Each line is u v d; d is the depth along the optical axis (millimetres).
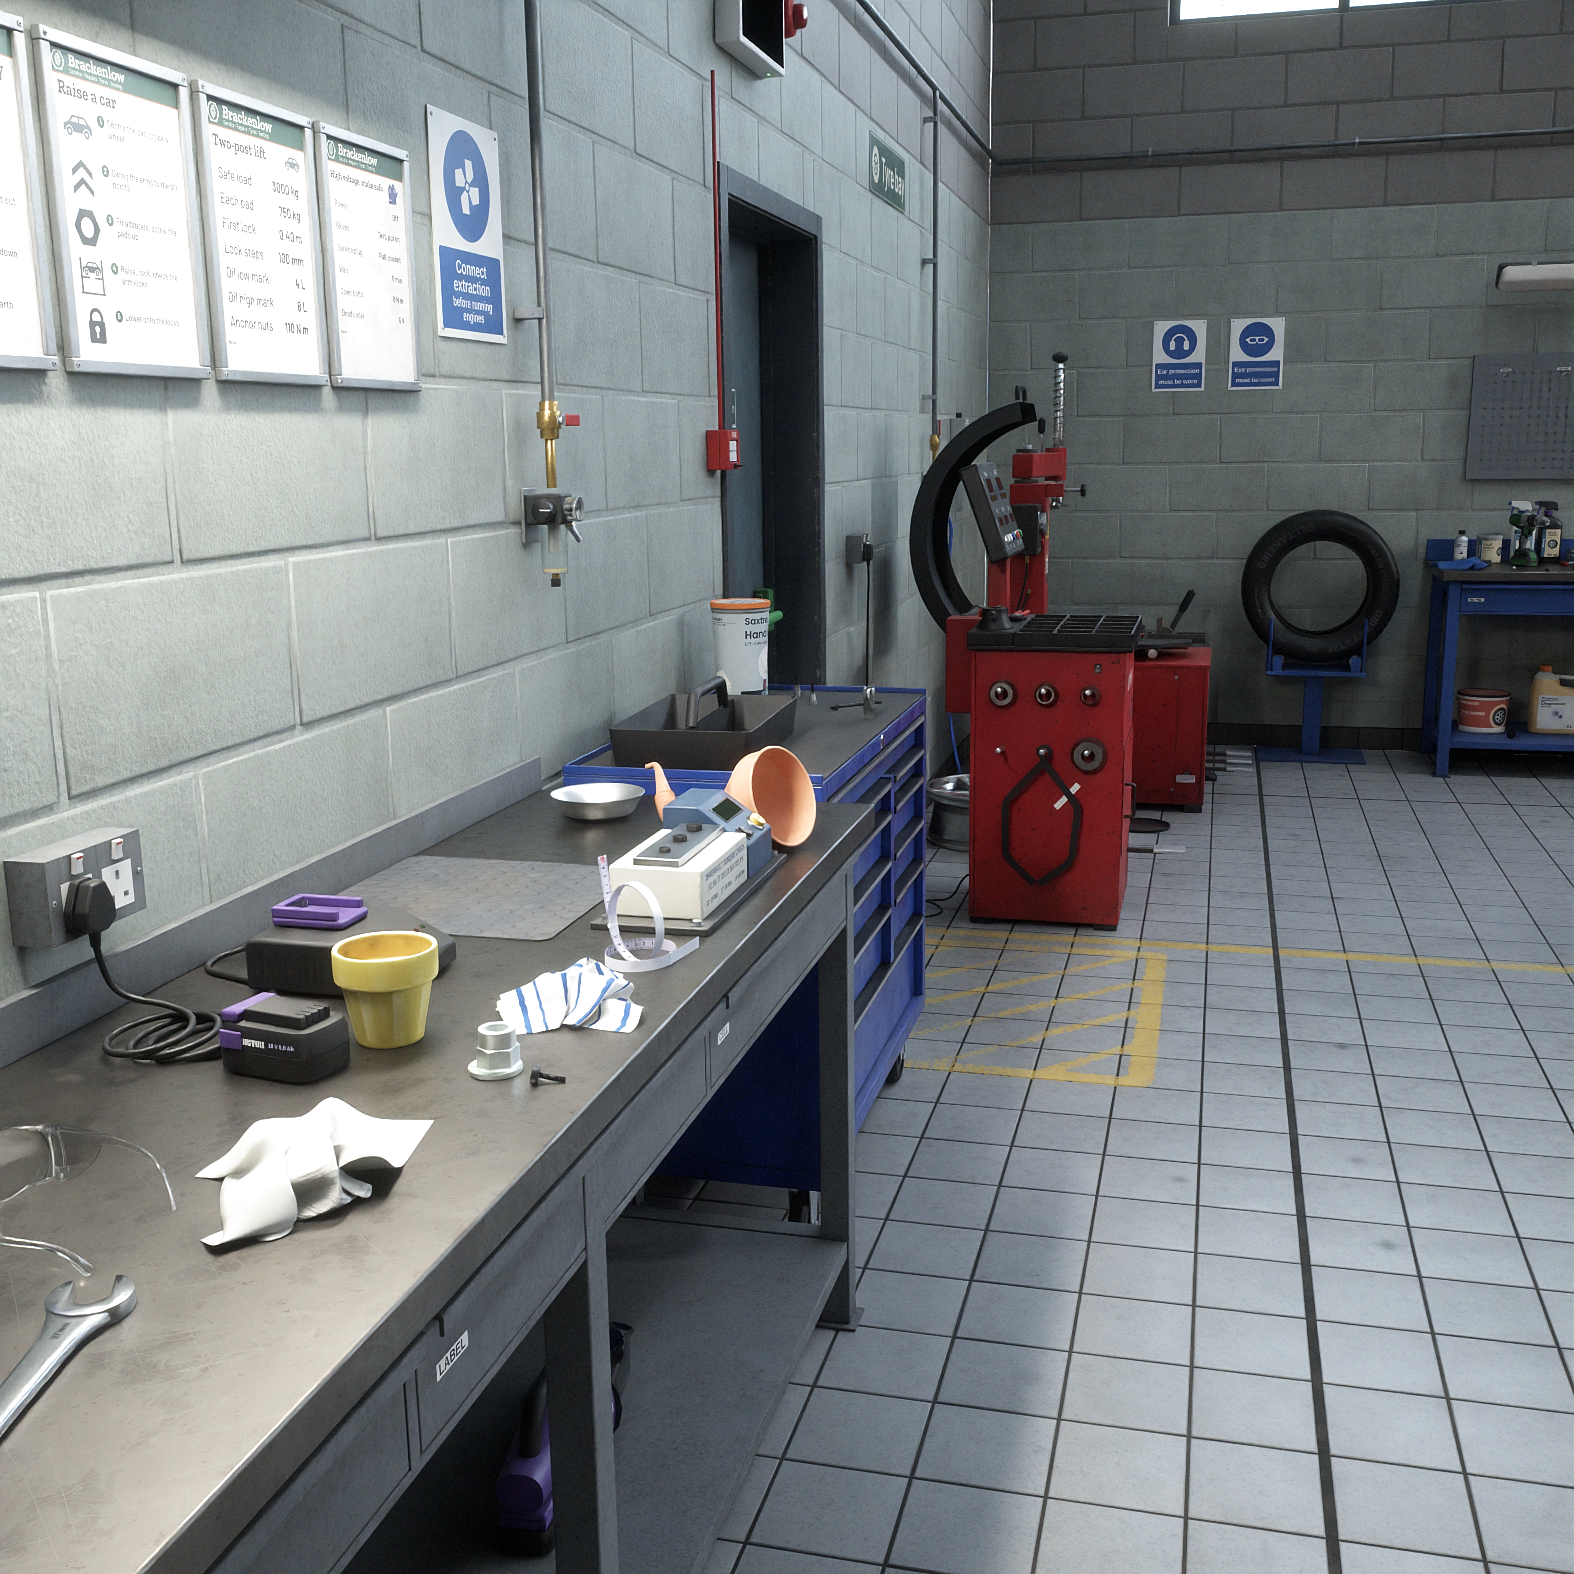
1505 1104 3705
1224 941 4932
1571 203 7208
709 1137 2971
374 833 2272
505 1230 1312
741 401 4495
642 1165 1729
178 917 1874
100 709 1728
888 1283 2958
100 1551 887
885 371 5609
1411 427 7559
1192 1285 2936
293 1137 1346
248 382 1965
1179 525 7908
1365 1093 3778
